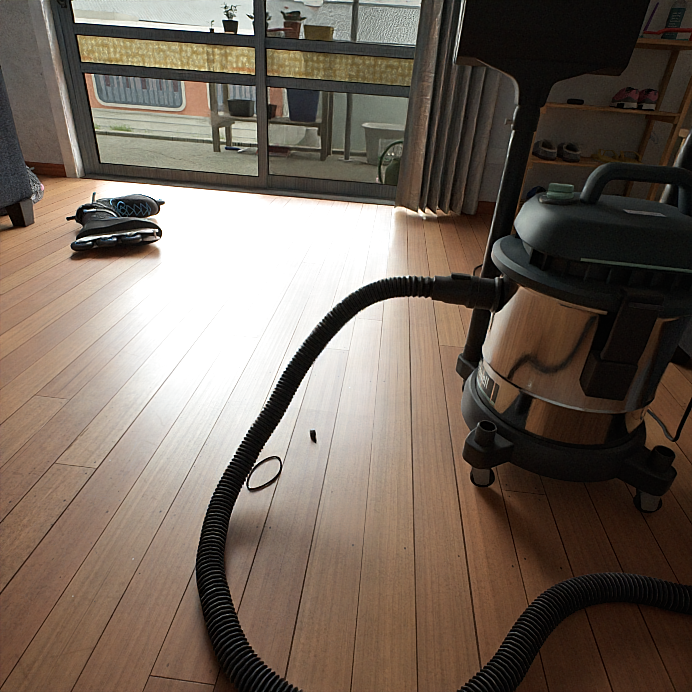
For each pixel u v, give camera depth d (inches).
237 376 44.34
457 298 32.67
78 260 66.19
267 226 85.58
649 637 25.63
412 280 33.15
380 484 33.88
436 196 96.72
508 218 35.16
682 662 24.61
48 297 55.84
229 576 27.12
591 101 91.71
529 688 23.10
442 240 85.00
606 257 25.94
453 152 93.52
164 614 25.04
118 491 31.80
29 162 107.74
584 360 28.33
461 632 25.22
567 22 28.92
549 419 30.93
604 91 90.71
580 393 29.37
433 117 91.04
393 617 25.68
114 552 27.96
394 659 23.85
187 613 25.16
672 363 51.71
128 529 29.37
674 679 23.87
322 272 68.12
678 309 25.40
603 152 95.82
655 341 27.52
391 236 85.13
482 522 31.56
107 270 63.82
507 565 28.88
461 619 25.82
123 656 23.18
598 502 33.73
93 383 42.00
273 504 31.74
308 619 25.30
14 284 58.28
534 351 29.86
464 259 76.89
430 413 41.36
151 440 36.26
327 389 43.46
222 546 27.61
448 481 34.55
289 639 24.35
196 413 39.35
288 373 33.51
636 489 33.09
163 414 38.98
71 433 36.37
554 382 29.73
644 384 29.29
